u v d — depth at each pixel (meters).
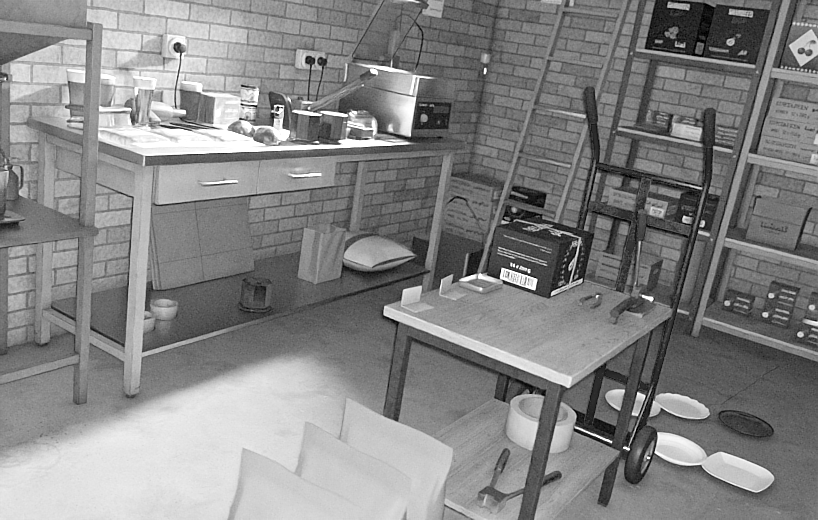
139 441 2.376
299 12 3.570
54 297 2.938
